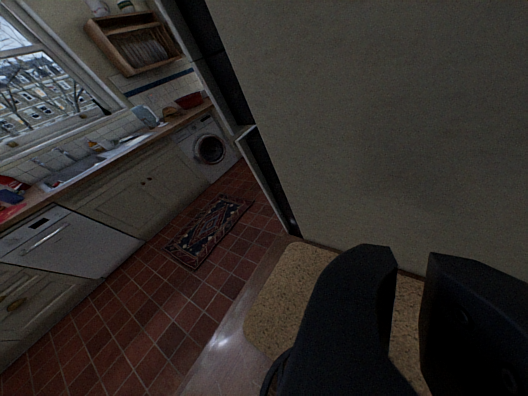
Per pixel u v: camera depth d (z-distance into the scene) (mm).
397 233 225
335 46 99
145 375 972
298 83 125
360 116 125
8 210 1104
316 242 392
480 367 52
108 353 1107
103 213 1380
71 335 1262
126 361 1047
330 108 130
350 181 184
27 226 1080
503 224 147
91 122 1689
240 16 107
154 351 1046
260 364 268
